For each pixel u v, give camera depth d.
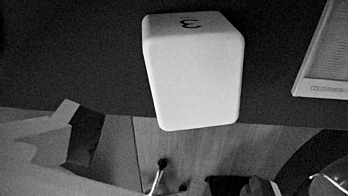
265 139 1.492
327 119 0.301
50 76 0.199
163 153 1.402
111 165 0.404
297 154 1.651
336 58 0.243
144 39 0.145
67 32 0.180
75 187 0.055
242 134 1.423
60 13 0.171
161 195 1.530
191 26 0.155
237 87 0.173
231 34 0.147
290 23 0.209
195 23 0.160
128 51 0.198
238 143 1.469
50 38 0.181
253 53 0.221
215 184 1.540
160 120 0.180
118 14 0.179
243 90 0.247
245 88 0.246
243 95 0.251
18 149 0.062
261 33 0.210
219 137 1.403
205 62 0.155
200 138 1.378
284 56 0.230
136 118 1.200
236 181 1.736
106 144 0.371
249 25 0.203
